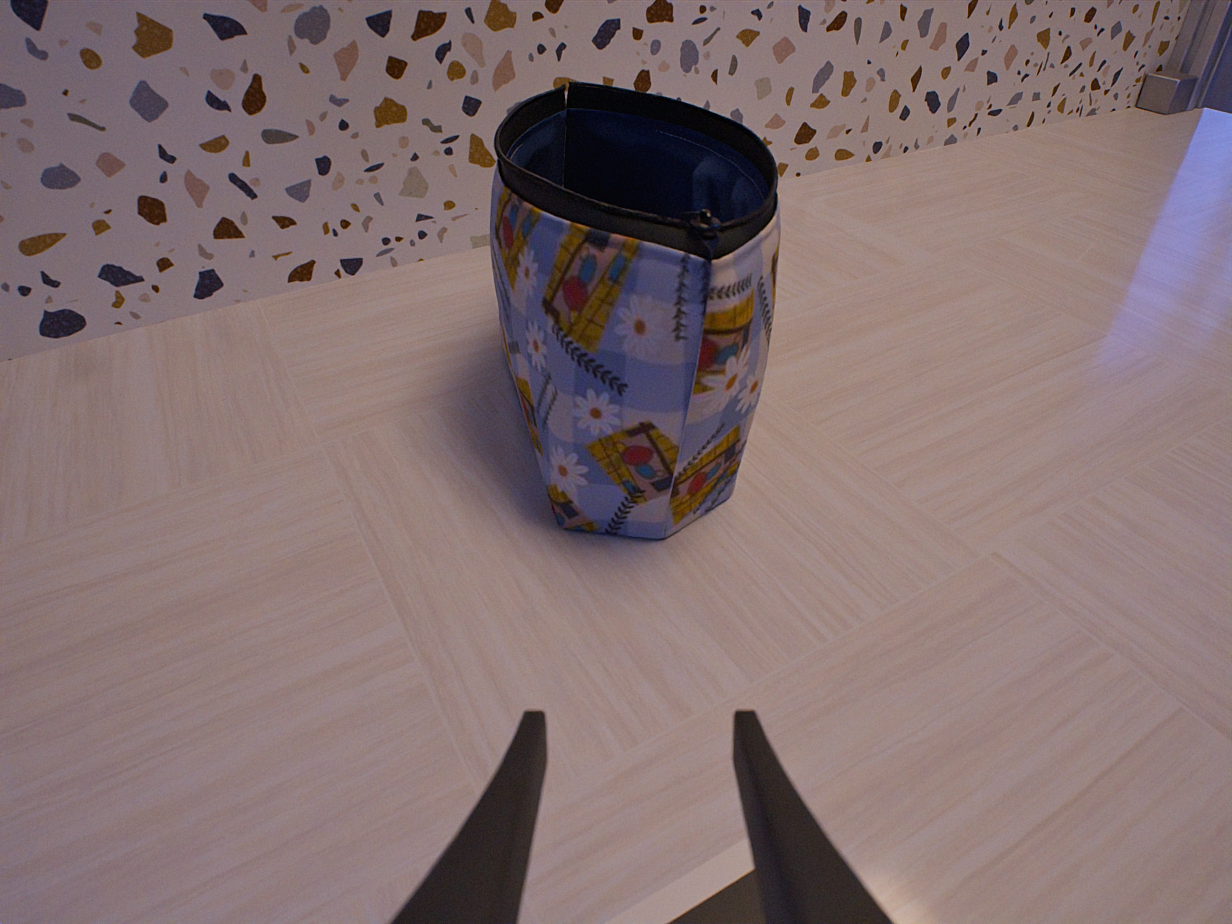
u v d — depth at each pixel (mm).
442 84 446
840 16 560
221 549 291
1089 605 265
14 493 318
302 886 194
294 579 279
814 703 236
